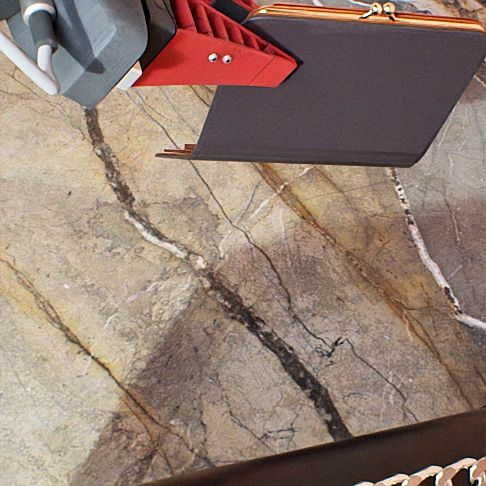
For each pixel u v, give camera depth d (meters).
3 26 0.805
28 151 0.730
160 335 0.641
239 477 0.386
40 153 0.728
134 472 0.589
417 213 0.689
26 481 0.587
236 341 0.637
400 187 0.702
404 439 0.393
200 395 0.616
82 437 0.602
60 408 0.613
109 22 0.391
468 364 0.623
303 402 0.612
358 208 0.693
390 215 0.689
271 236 0.681
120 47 0.394
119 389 0.620
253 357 0.630
